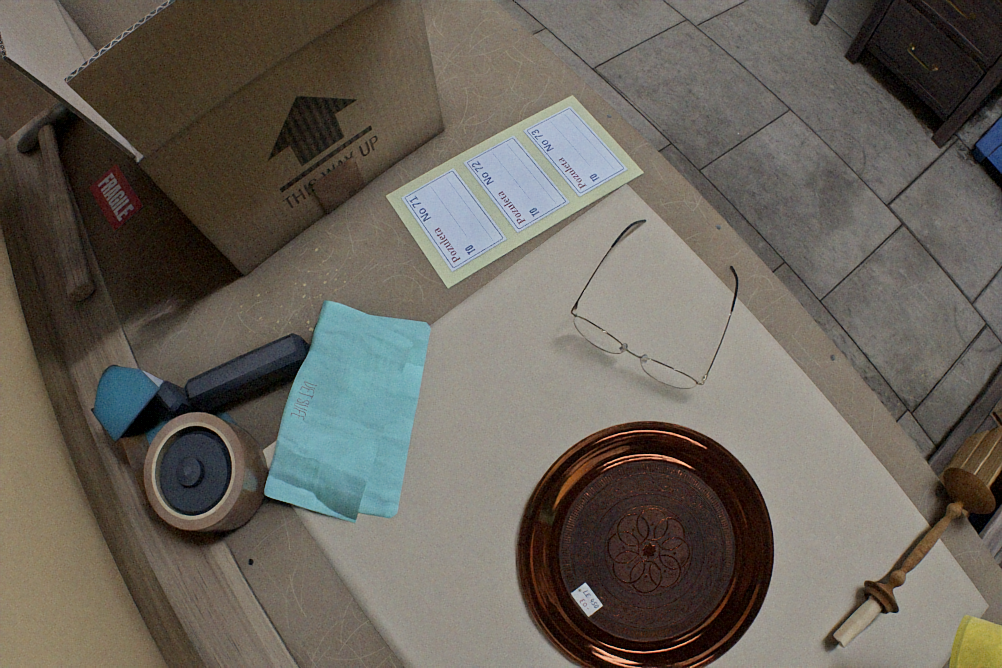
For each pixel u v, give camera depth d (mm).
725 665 441
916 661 429
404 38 468
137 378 476
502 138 608
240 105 407
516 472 500
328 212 583
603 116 615
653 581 465
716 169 1588
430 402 522
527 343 536
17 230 579
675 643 448
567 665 448
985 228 1516
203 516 442
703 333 534
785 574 463
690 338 533
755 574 458
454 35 662
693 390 517
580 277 555
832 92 1681
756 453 498
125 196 607
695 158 1601
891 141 1619
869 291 1460
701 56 1728
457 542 482
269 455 508
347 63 448
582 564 472
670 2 1813
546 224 573
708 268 555
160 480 457
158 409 523
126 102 310
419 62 504
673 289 549
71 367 543
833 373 518
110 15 541
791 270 1488
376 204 588
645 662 440
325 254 572
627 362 528
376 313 550
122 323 557
